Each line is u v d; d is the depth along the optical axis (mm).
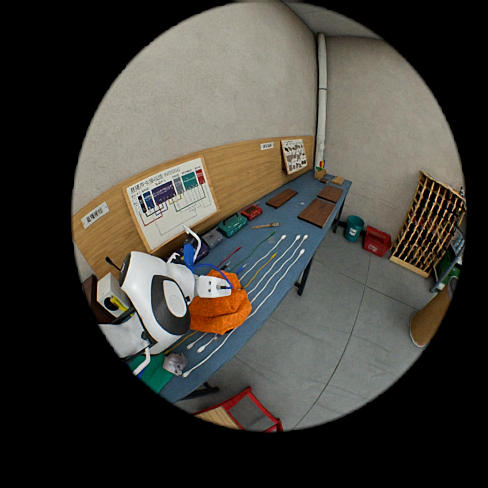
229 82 615
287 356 813
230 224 836
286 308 1178
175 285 211
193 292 299
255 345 895
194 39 316
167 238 564
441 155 694
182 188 611
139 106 322
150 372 183
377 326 860
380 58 684
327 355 774
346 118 1434
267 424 321
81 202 208
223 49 464
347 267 1508
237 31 433
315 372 671
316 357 777
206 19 261
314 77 1270
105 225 333
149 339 116
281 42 699
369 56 763
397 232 1509
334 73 1197
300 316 1103
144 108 346
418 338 500
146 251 548
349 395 425
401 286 1121
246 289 550
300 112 1297
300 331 986
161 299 158
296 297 1267
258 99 833
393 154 1213
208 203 729
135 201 435
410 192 1207
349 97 1263
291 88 1045
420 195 975
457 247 593
